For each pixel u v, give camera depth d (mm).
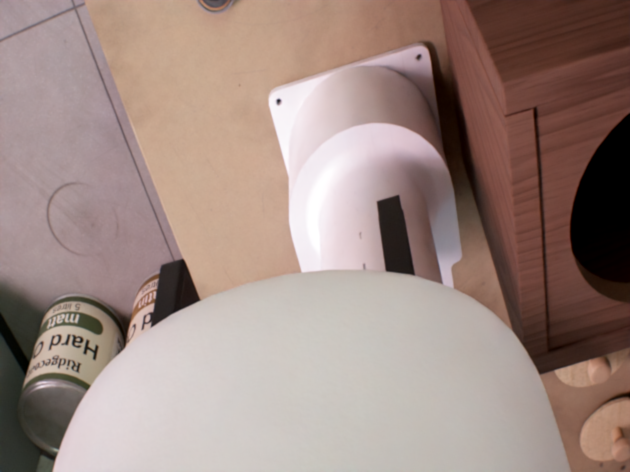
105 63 1353
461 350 79
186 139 562
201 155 570
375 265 410
